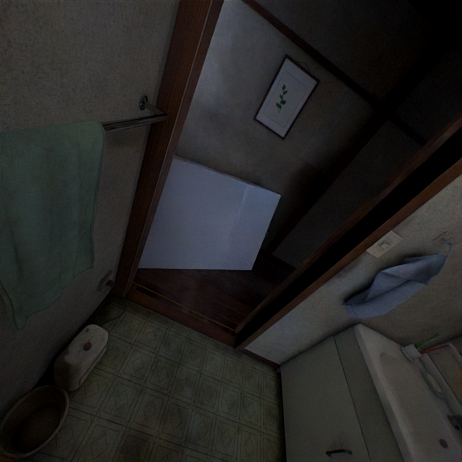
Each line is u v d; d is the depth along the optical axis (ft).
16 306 1.096
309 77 4.856
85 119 1.317
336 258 2.897
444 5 1.617
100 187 1.865
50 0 0.840
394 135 5.259
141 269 4.818
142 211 2.880
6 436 2.159
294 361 4.276
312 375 3.707
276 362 4.652
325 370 3.512
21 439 2.405
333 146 5.608
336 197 6.373
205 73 5.141
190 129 5.921
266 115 5.417
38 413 2.598
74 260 1.405
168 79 1.969
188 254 4.884
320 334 3.829
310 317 3.602
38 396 2.428
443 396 3.053
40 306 1.310
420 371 3.295
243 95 5.275
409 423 2.966
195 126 5.856
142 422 3.028
